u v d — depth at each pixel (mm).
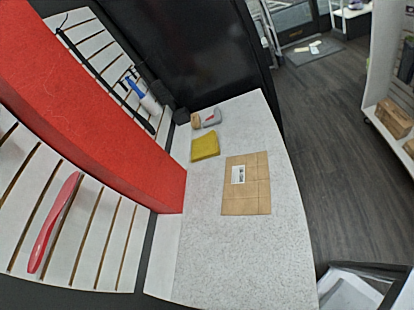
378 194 625
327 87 1471
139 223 508
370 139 868
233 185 539
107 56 634
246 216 441
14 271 159
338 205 793
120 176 407
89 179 416
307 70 1829
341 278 421
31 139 304
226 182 563
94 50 574
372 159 782
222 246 412
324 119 1288
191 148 783
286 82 1932
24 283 168
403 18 397
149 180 497
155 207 564
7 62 212
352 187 793
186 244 474
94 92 414
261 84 883
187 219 544
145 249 499
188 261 425
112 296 311
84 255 306
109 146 408
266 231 376
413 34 378
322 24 2020
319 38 2086
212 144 721
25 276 170
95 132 382
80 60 502
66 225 306
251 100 785
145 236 526
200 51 802
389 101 687
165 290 377
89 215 372
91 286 273
